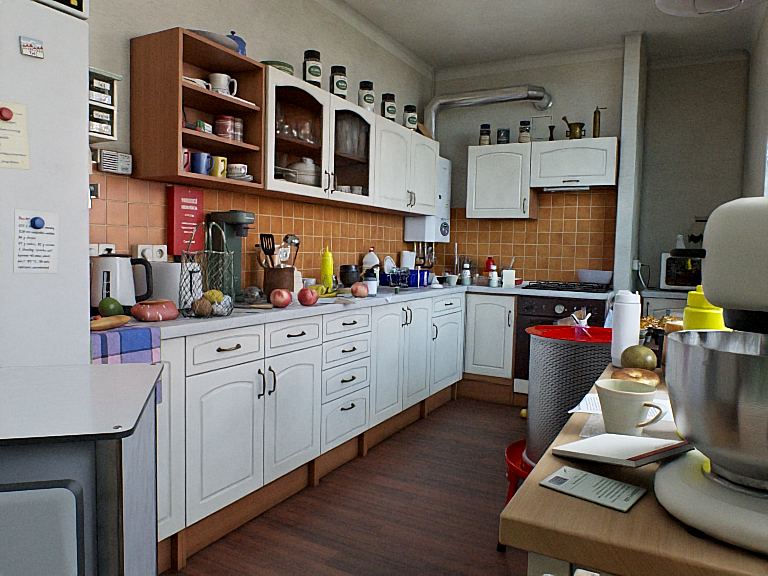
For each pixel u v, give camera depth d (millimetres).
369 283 2960
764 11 3357
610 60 4164
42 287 1329
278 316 2242
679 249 615
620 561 545
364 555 2029
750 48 4031
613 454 696
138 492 929
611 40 4061
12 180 1255
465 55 4470
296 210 3261
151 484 1104
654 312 4024
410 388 3425
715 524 542
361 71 3819
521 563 1999
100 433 719
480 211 4387
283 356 2315
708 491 584
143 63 2215
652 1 3410
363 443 2990
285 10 3086
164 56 2155
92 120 2092
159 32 2163
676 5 1962
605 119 4200
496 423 3635
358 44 3767
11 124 1246
